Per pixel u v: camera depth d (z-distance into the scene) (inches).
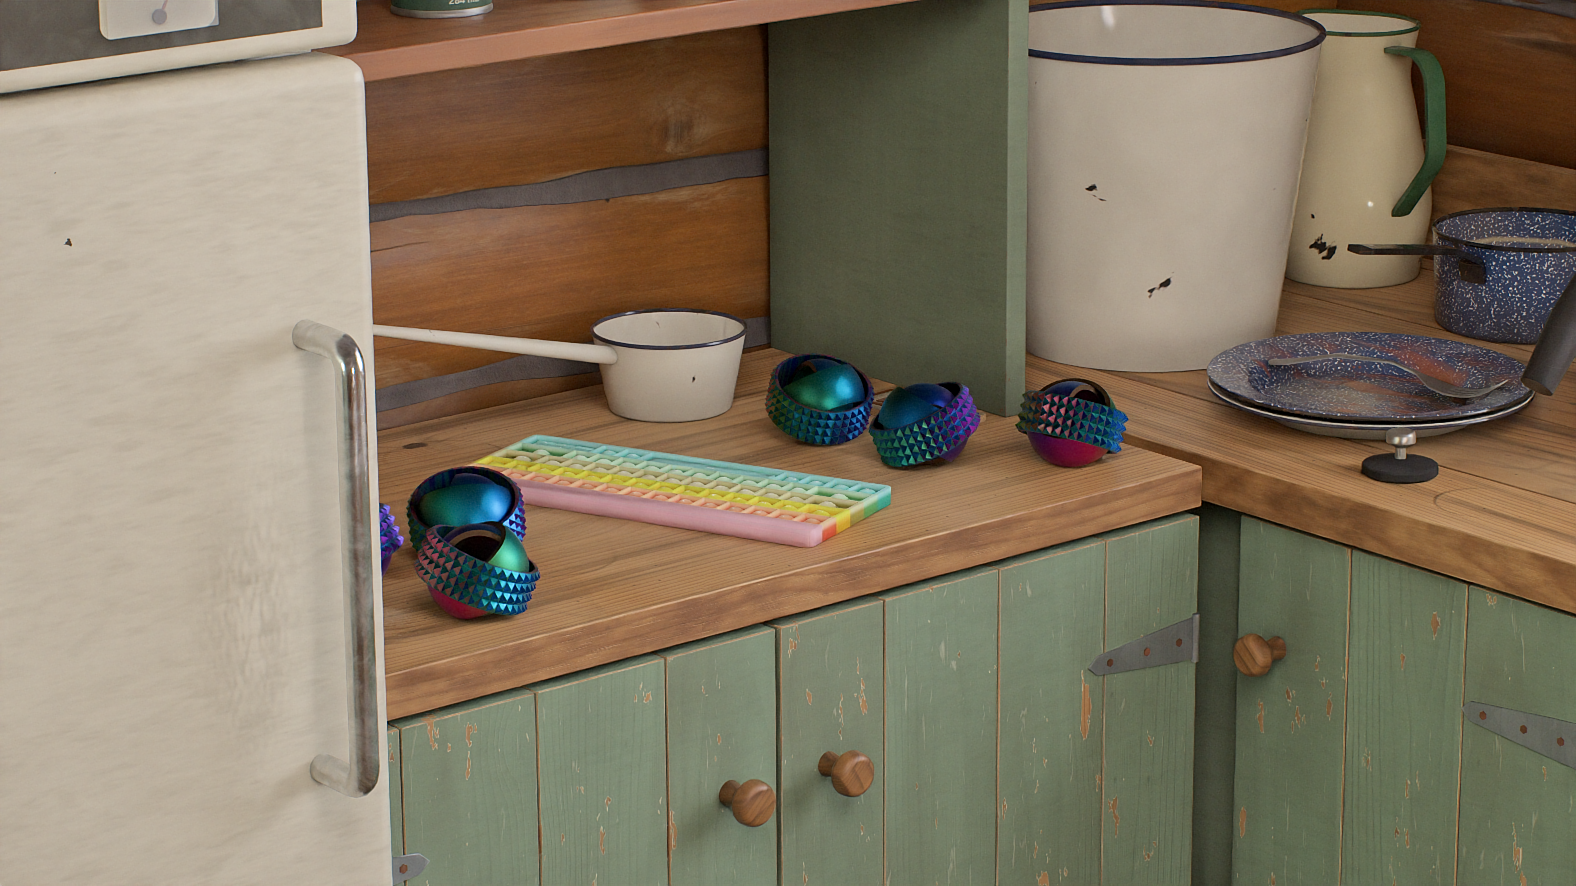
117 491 80.83
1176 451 114.63
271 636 83.96
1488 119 134.81
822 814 106.08
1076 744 111.74
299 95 81.66
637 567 104.05
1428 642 108.86
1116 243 121.06
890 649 106.43
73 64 78.68
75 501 80.25
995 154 115.98
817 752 105.50
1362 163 131.41
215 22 80.53
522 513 104.25
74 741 81.39
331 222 82.80
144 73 81.79
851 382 114.62
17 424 79.04
